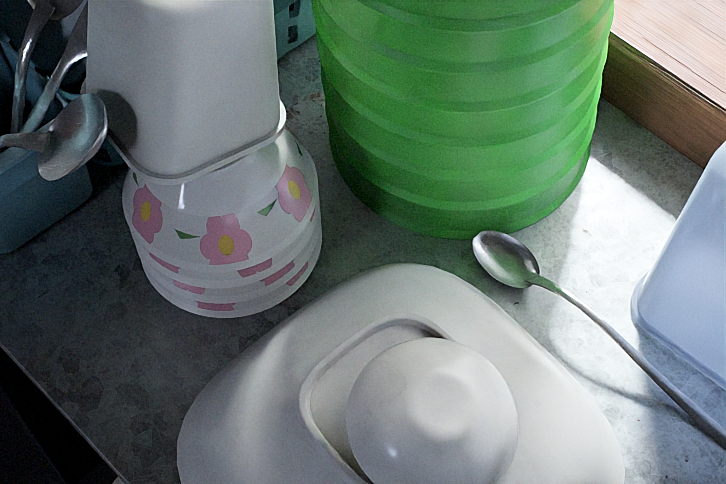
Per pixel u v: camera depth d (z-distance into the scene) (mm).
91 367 552
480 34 468
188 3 432
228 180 506
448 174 545
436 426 438
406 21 466
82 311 568
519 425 478
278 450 478
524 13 462
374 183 575
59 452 1236
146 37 437
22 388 1099
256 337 559
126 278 578
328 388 482
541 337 557
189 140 477
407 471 440
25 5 624
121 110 481
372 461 447
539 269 570
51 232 593
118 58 462
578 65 513
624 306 566
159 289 571
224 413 500
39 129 535
